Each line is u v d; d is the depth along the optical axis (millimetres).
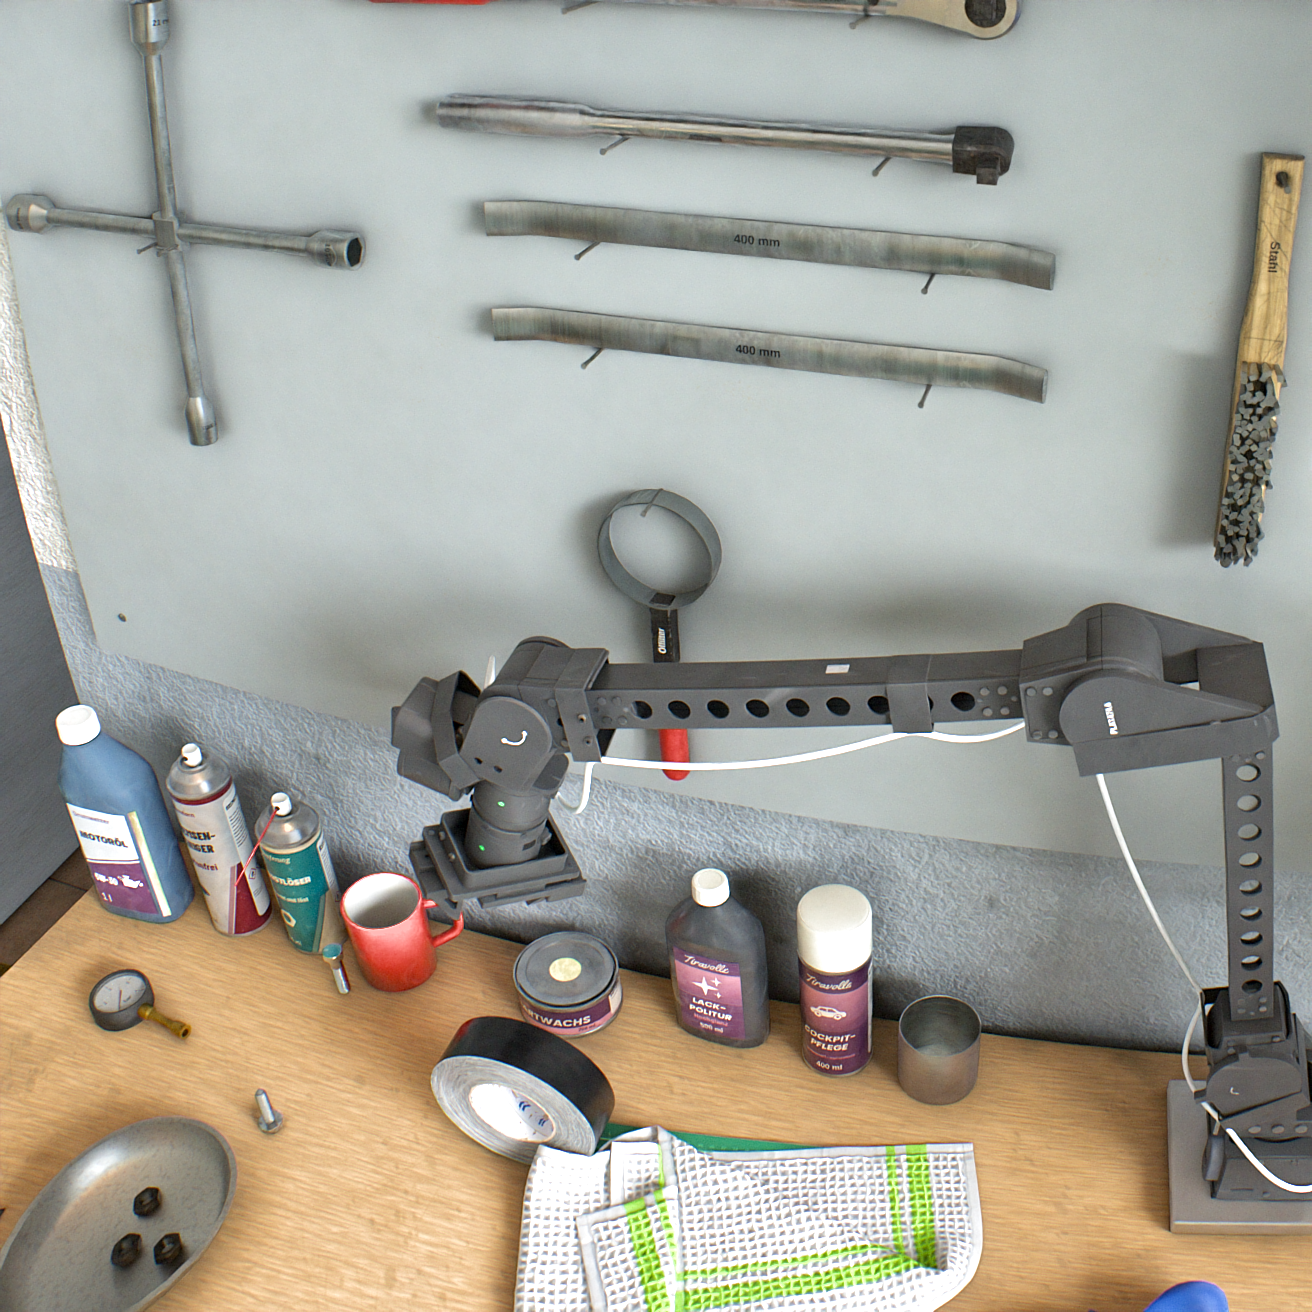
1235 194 837
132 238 979
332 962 1042
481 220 921
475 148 906
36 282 1011
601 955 1110
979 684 803
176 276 954
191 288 982
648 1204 875
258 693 1106
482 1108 912
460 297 942
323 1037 1010
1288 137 821
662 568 984
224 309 982
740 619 987
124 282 993
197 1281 791
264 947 1099
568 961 1098
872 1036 1093
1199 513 905
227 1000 1029
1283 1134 900
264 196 945
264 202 947
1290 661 929
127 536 1078
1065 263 866
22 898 2026
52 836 2113
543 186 906
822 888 1036
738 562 972
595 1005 1059
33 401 1081
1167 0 808
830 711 820
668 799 1084
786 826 1074
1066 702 771
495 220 901
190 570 1074
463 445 980
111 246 985
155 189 961
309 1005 1042
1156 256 856
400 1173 891
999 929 1078
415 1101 961
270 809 1080
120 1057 951
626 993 1117
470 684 899
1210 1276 851
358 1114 938
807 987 1016
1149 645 805
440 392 969
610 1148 924
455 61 889
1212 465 893
